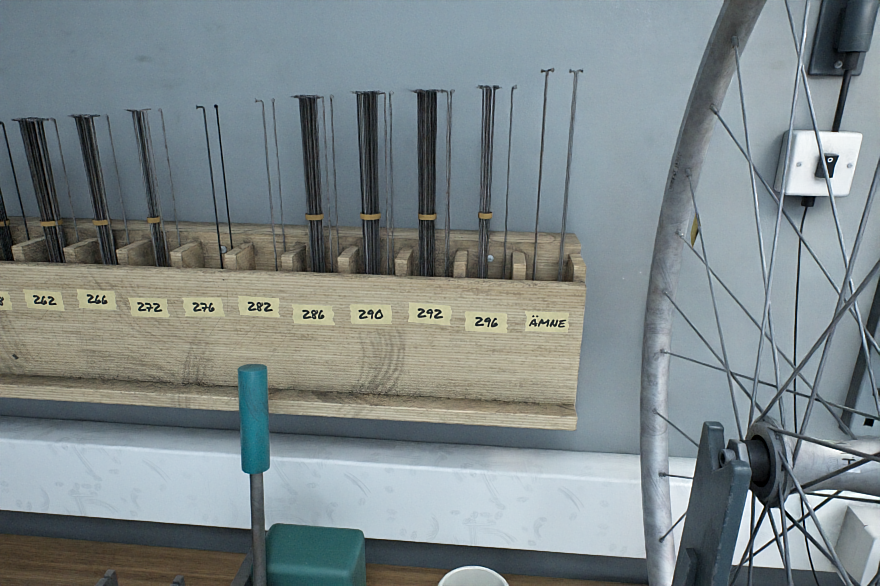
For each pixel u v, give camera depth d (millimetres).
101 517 751
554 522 689
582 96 584
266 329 582
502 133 602
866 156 578
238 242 614
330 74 598
